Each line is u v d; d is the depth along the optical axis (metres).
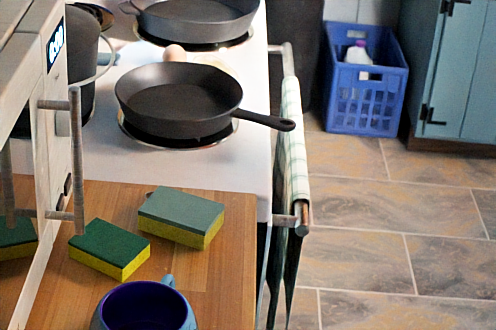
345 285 2.228
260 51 1.420
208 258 0.908
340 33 3.153
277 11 2.848
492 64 2.520
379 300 2.170
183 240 0.926
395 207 2.550
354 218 2.502
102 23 1.526
